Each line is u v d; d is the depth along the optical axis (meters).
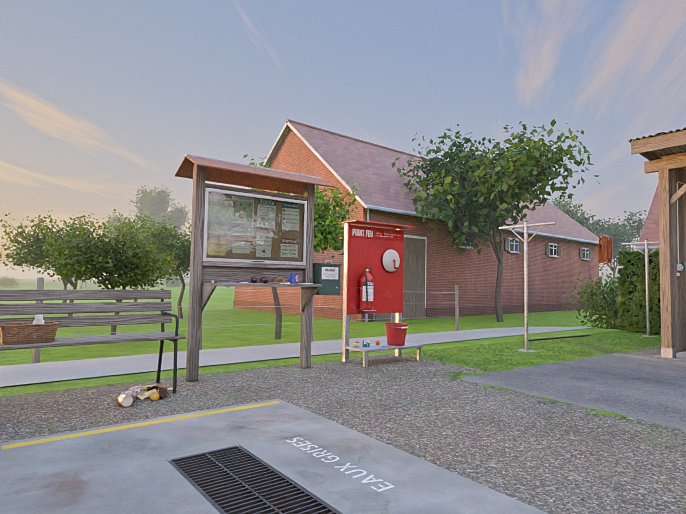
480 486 2.237
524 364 5.661
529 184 17.142
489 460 2.577
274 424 3.114
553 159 16.365
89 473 2.320
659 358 6.418
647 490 2.268
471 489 2.202
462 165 19.511
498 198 17.626
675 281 6.618
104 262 10.814
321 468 2.405
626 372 5.312
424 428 3.106
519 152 16.884
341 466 2.434
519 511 2.006
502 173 18.137
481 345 7.293
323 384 4.348
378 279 5.853
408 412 3.475
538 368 5.415
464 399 3.898
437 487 2.214
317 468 2.404
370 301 5.550
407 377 4.738
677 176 6.776
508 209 17.600
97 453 2.578
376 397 3.900
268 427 3.050
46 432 2.934
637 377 5.039
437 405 3.689
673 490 2.279
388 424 3.175
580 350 6.881
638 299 9.813
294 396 3.885
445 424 3.203
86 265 10.952
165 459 2.499
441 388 4.281
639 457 2.695
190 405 3.569
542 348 7.112
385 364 5.452
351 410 3.497
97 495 2.090
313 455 2.579
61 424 3.092
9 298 3.639
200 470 2.362
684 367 5.755
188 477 2.279
